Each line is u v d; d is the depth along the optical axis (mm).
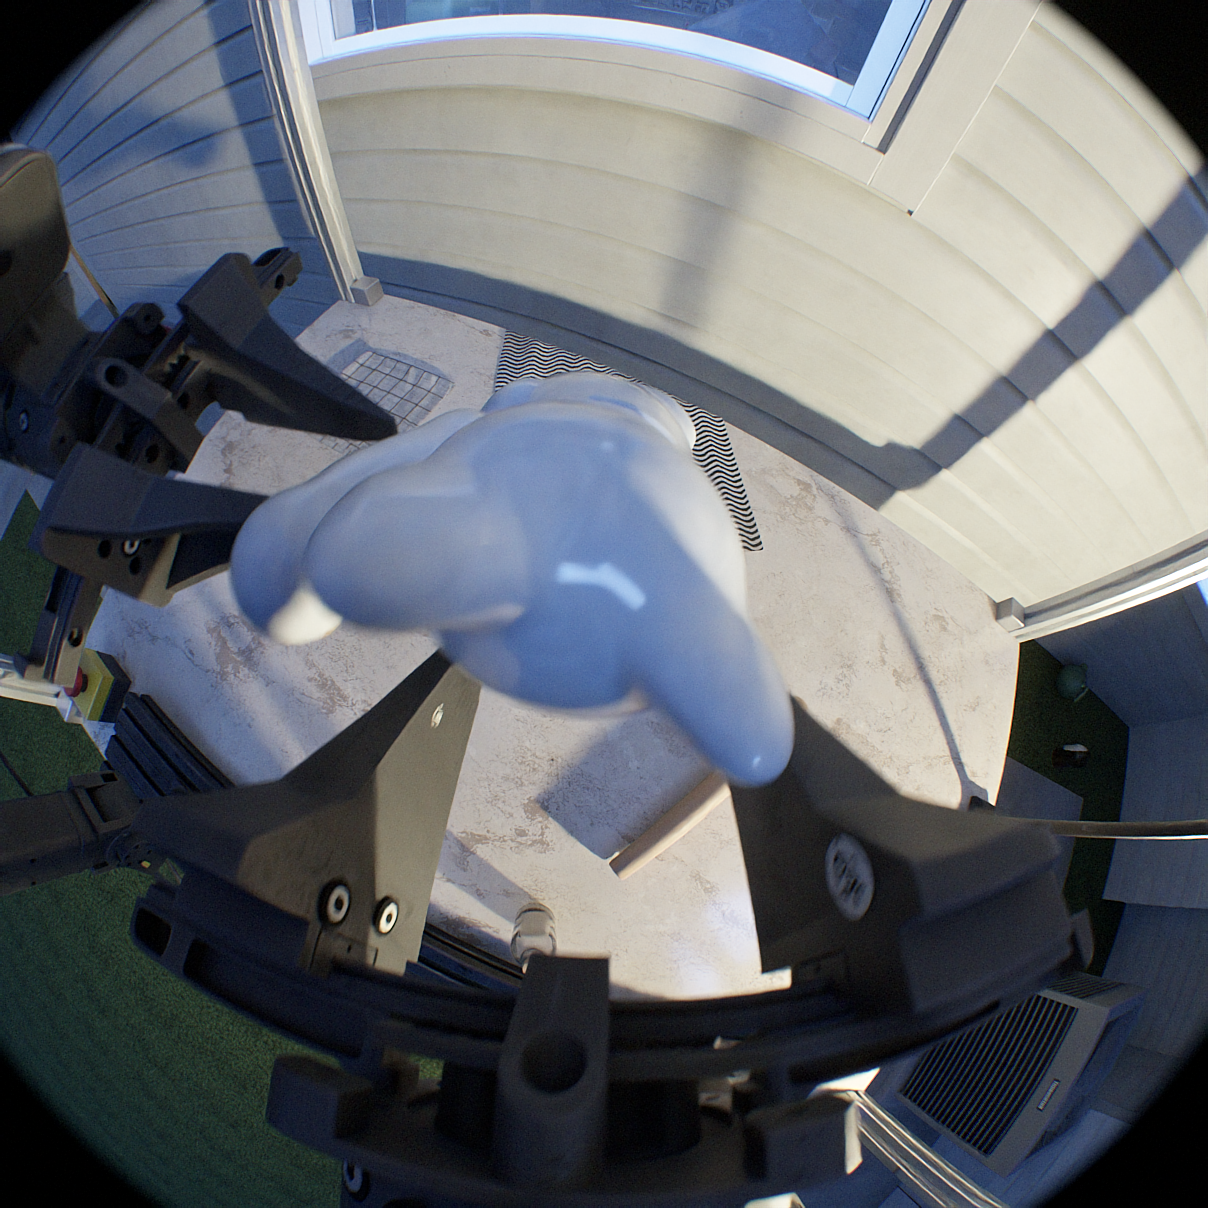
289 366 91
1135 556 463
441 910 343
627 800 397
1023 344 370
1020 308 333
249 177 506
